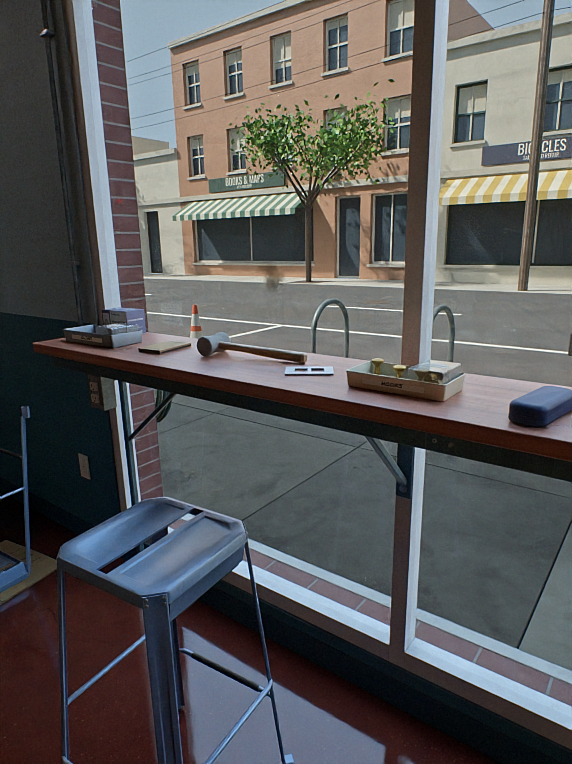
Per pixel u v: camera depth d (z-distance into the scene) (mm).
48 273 2217
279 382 1158
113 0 1938
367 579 2190
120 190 2081
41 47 1908
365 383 1088
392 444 3639
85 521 2502
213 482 3114
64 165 1963
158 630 957
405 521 1432
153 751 1458
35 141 2061
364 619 1672
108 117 1993
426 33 1122
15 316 2474
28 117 2054
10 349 2579
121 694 1648
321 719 1548
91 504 2436
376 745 1463
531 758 1344
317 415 1123
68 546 1100
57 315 2247
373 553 2373
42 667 1759
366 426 1054
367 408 991
